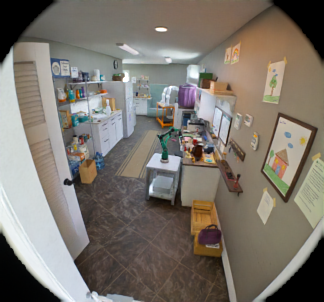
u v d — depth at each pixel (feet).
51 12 3.955
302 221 2.233
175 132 18.898
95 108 13.112
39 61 3.067
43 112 3.459
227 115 6.551
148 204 8.026
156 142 15.699
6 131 1.129
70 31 6.489
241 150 4.920
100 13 4.675
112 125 13.157
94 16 4.909
